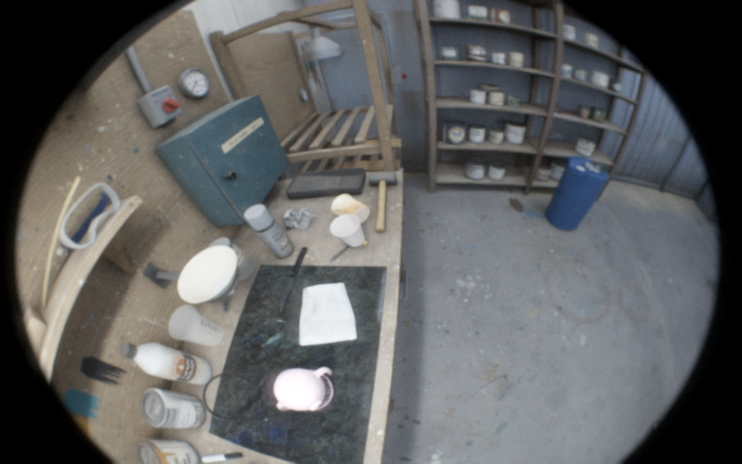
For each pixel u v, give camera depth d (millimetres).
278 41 815
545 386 976
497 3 726
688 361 574
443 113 1782
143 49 240
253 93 779
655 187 1803
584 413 776
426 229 1882
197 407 394
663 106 865
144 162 414
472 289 1484
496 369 1121
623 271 1294
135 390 339
